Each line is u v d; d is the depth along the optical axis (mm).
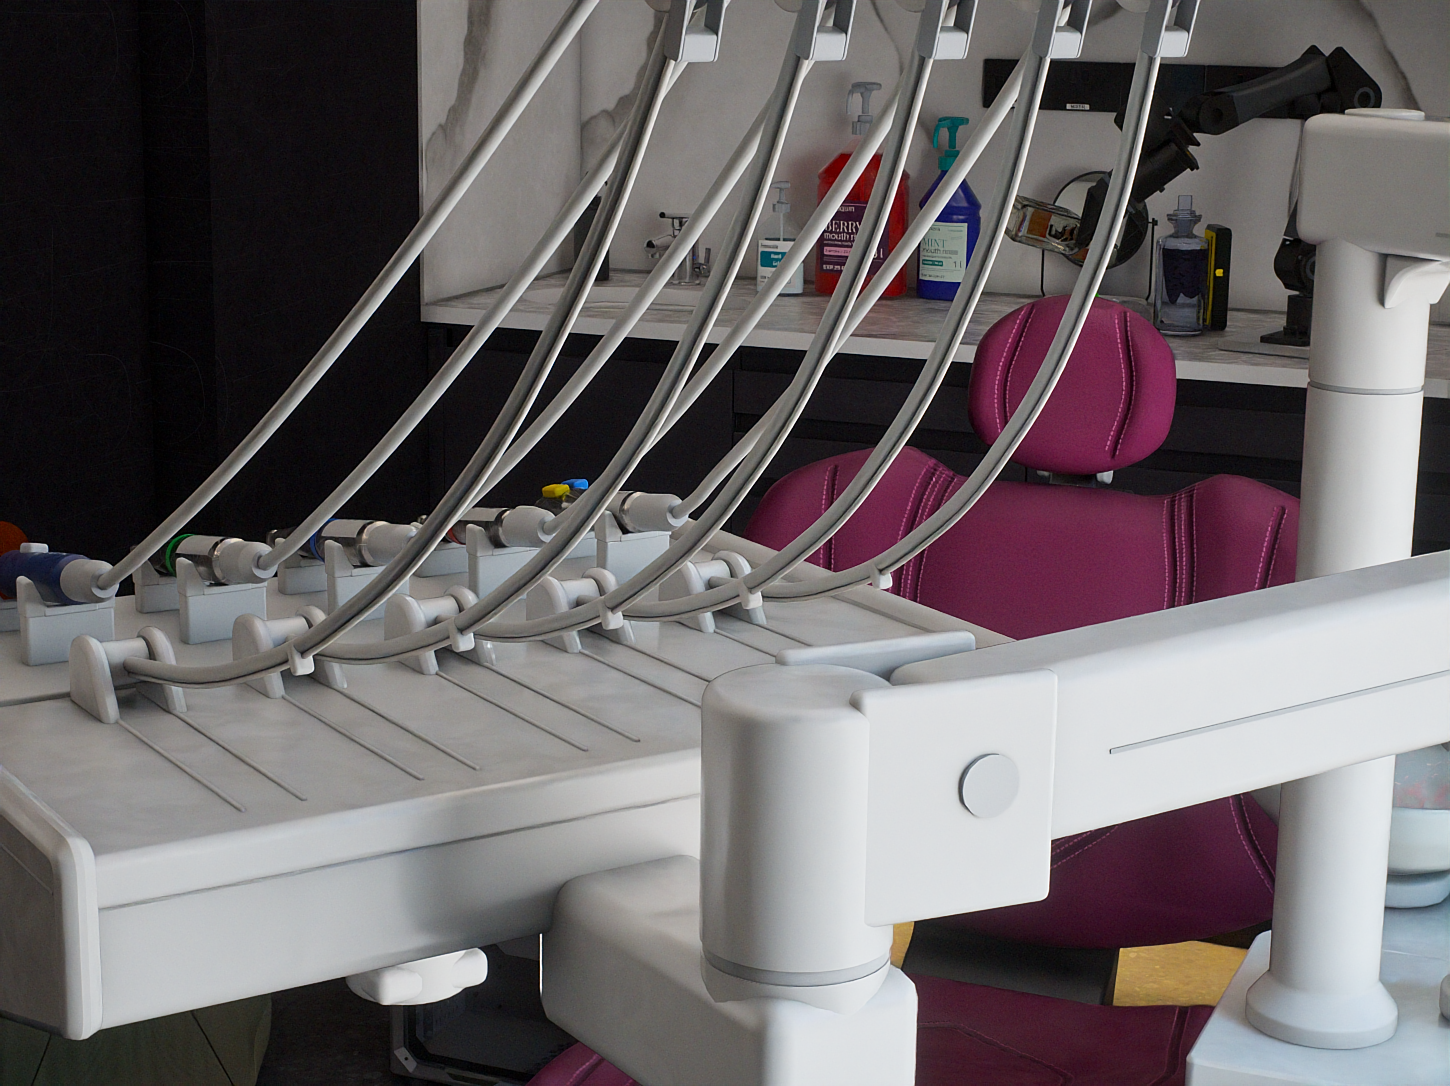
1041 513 2529
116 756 1039
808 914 920
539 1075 2093
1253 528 2433
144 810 975
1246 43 4355
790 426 926
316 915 984
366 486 4261
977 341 4048
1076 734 966
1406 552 1631
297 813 974
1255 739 1004
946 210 4488
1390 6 4254
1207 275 4211
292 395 981
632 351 4292
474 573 1276
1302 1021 1681
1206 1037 1692
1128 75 4433
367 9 4114
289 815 971
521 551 1284
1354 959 1679
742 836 920
